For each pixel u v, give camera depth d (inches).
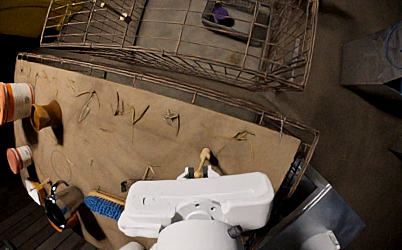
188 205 7.03
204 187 8.63
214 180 9.10
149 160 15.61
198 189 8.52
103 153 16.57
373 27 29.23
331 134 39.74
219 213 7.21
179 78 44.67
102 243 20.77
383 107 33.80
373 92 29.90
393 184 36.24
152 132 14.98
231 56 40.61
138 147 15.56
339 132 39.08
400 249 37.39
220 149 14.18
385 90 22.95
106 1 43.42
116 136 15.80
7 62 60.88
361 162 38.78
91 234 20.84
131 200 7.89
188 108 13.98
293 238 19.30
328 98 38.15
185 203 7.04
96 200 16.11
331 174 41.71
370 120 35.89
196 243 4.46
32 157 20.27
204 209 7.12
